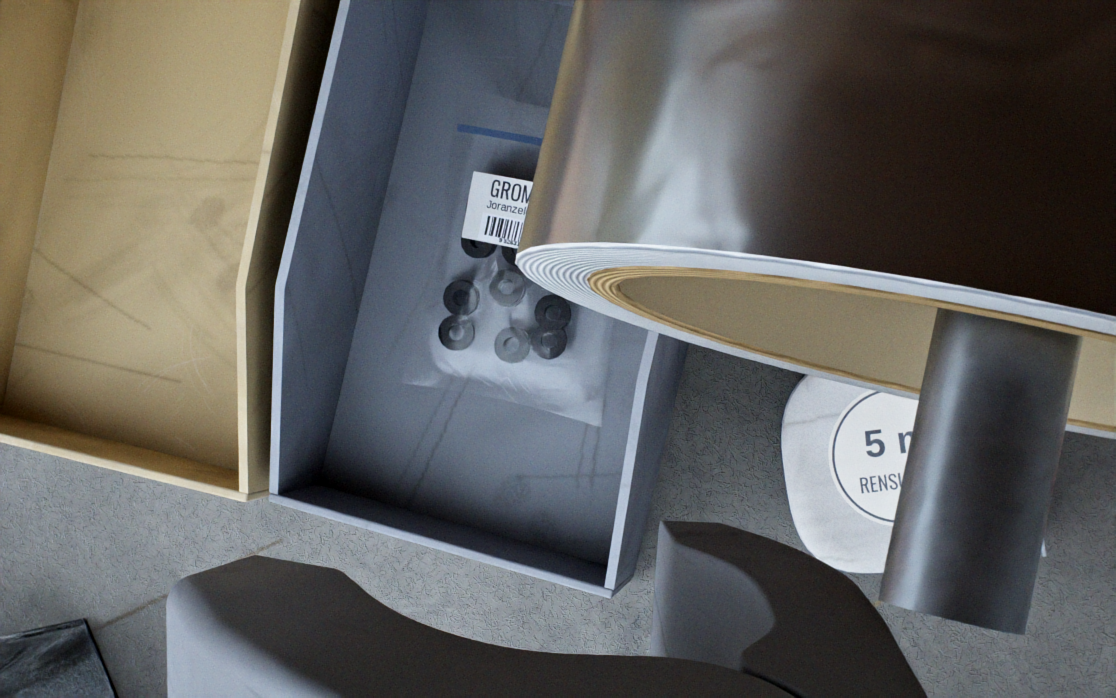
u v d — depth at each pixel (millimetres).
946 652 505
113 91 561
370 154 516
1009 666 501
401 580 542
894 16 121
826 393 477
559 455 527
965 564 126
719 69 130
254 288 481
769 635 226
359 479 541
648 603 524
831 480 476
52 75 557
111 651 564
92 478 566
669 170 131
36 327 566
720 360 520
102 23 562
